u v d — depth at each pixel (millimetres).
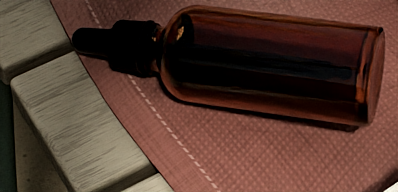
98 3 410
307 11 422
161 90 391
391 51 416
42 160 1197
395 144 392
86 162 372
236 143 384
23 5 406
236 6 419
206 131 385
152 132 381
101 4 410
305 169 381
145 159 377
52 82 388
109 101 386
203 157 378
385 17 427
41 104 382
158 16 410
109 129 381
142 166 377
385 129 395
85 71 393
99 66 393
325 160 384
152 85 392
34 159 1196
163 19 409
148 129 382
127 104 386
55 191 1178
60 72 391
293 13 420
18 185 1175
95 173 370
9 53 393
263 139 386
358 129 394
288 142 387
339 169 383
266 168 379
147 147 377
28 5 406
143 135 380
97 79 389
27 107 382
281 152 384
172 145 380
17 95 385
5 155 774
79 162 372
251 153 382
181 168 375
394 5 432
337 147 388
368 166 386
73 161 372
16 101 390
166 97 390
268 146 384
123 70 394
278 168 380
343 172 383
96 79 389
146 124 383
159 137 381
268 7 420
